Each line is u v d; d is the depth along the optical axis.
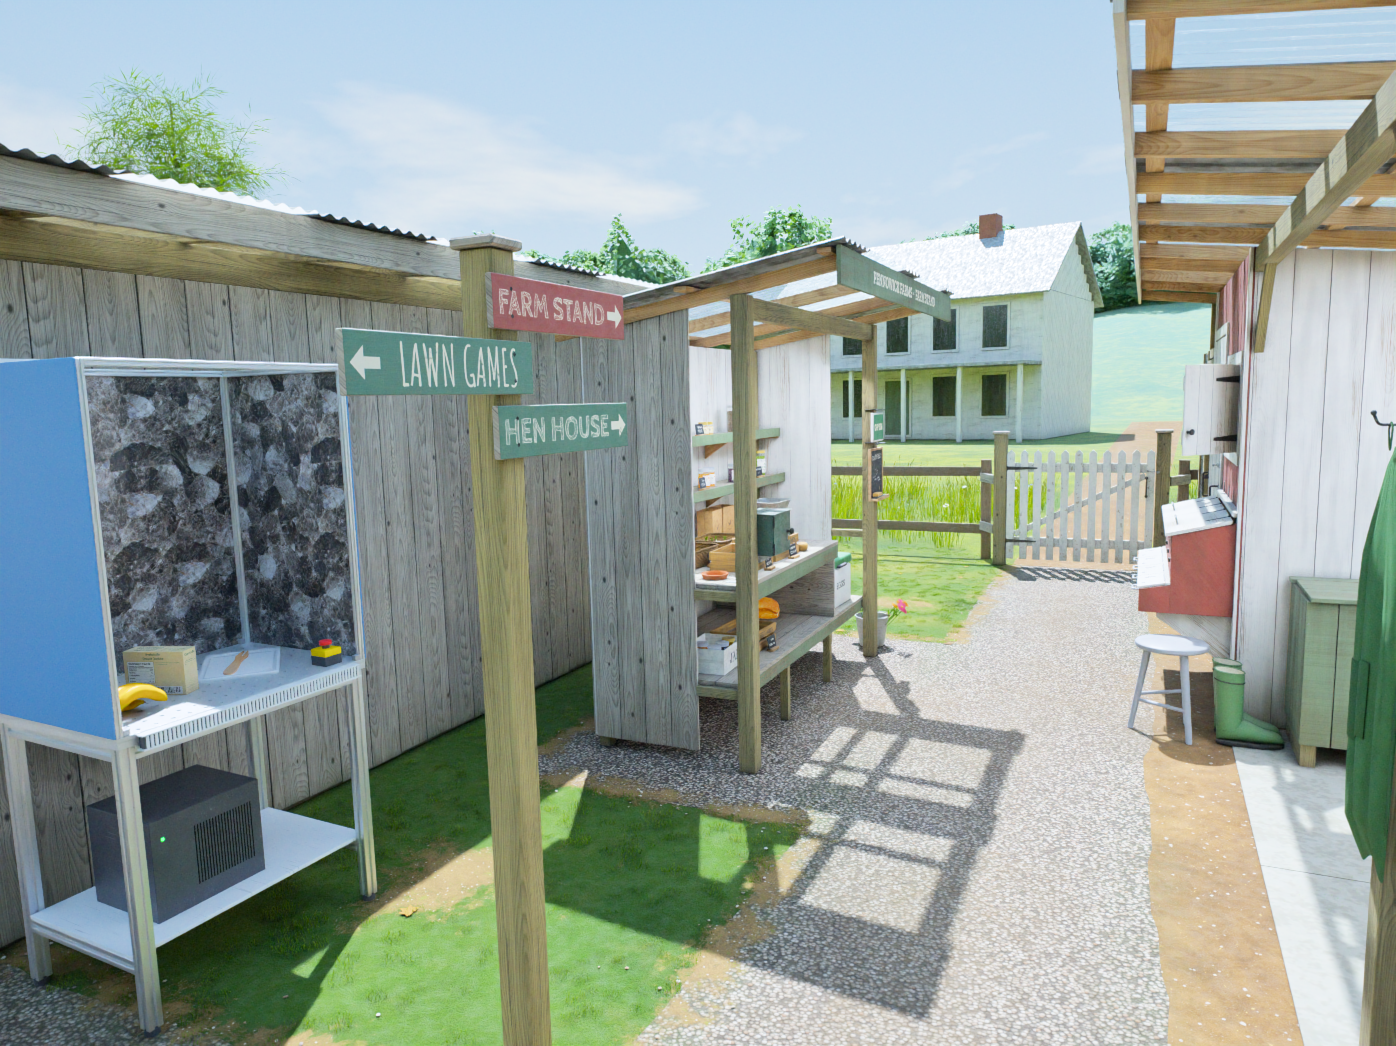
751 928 3.055
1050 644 6.405
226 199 3.417
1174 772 4.212
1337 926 2.972
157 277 3.430
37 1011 2.726
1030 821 3.768
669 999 2.708
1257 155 2.809
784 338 6.217
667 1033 2.559
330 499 3.193
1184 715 4.547
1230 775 4.164
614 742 4.743
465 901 3.275
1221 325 6.338
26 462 2.488
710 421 5.814
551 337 5.709
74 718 2.535
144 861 2.557
